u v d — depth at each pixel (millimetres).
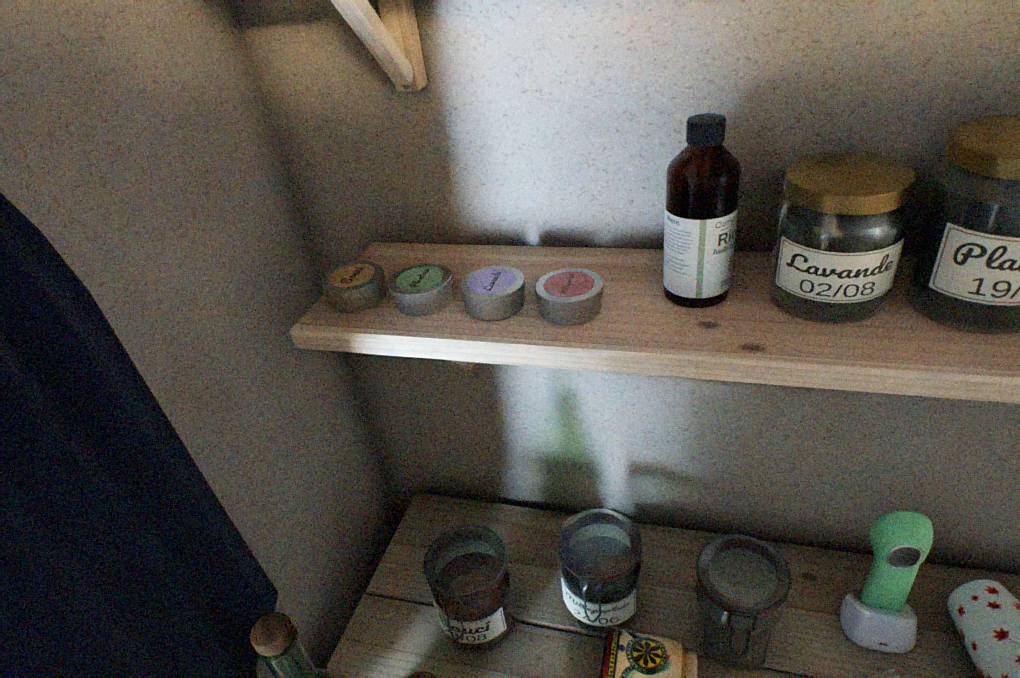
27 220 393
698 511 859
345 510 888
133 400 467
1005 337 483
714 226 510
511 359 551
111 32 501
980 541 767
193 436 611
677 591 791
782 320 530
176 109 566
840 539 822
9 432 382
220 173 620
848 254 477
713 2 519
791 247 502
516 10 560
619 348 523
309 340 601
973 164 438
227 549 559
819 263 490
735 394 734
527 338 549
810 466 766
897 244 482
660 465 828
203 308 612
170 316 576
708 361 501
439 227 707
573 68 575
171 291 575
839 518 802
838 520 805
